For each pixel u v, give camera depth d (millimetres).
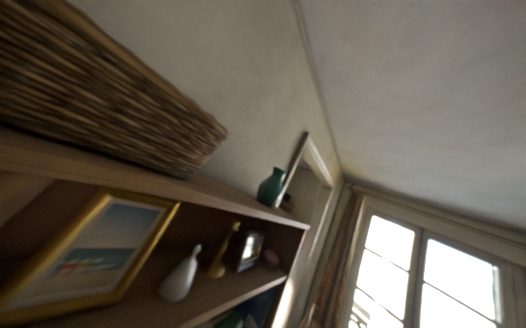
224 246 481
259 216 388
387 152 1342
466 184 1287
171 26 380
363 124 1158
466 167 1120
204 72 454
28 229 288
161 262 401
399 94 839
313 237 1824
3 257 281
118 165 183
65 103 164
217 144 288
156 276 359
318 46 800
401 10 578
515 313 1474
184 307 324
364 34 676
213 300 370
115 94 181
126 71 182
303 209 2710
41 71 153
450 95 751
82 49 161
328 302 1835
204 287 391
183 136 238
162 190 202
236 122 579
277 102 744
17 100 148
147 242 307
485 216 1617
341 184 2422
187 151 249
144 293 314
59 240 239
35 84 152
